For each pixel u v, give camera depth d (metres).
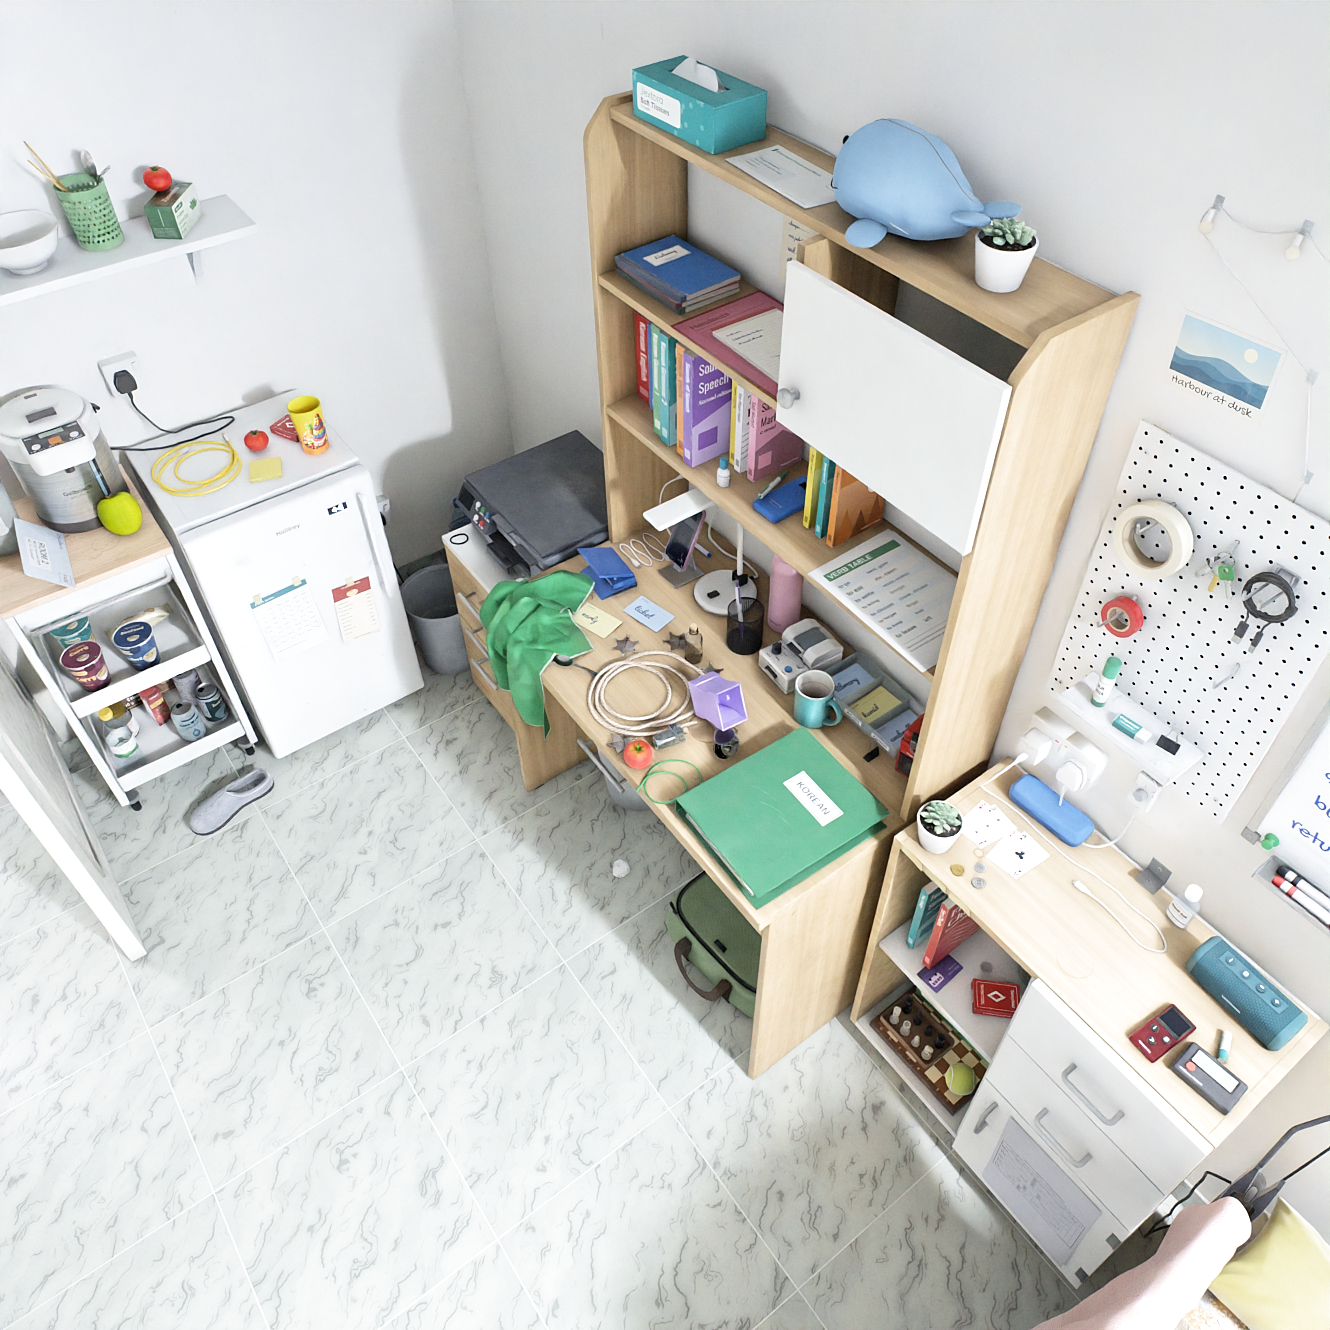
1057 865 1.926
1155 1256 1.522
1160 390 1.485
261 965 2.661
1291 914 1.698
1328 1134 1.842
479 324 3.194
